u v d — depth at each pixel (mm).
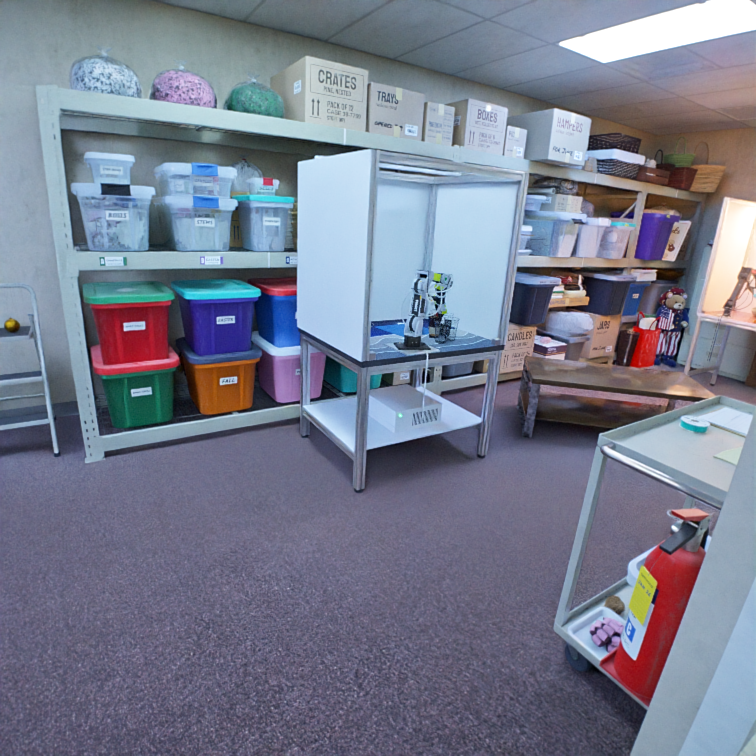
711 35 2816
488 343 2798
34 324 2714
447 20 2946
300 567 1993
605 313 4824
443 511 2442
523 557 2127
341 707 1416
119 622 1659
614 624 1505
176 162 3174
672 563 759
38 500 2315
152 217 3198
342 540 2178
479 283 2913
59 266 2345
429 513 2419
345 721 1375
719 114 4596
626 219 4779
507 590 1926
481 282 2897
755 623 567
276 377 3274
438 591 1904
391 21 3016
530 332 4344
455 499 2555
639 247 4960
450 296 3160
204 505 2373
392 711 1413
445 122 3294
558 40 3130
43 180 2816
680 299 5179
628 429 1436
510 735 1356
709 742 628
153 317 2703
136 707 1369
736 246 4259
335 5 2817
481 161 3534
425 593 1890
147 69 2923
